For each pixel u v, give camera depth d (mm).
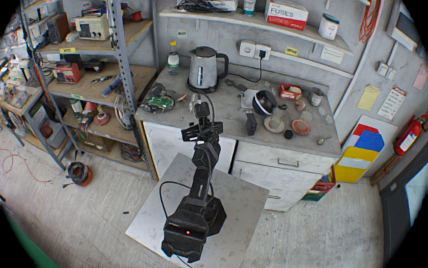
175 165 984
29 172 1561
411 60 815
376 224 1414
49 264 845
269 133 998
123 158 1711
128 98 1089
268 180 1213
